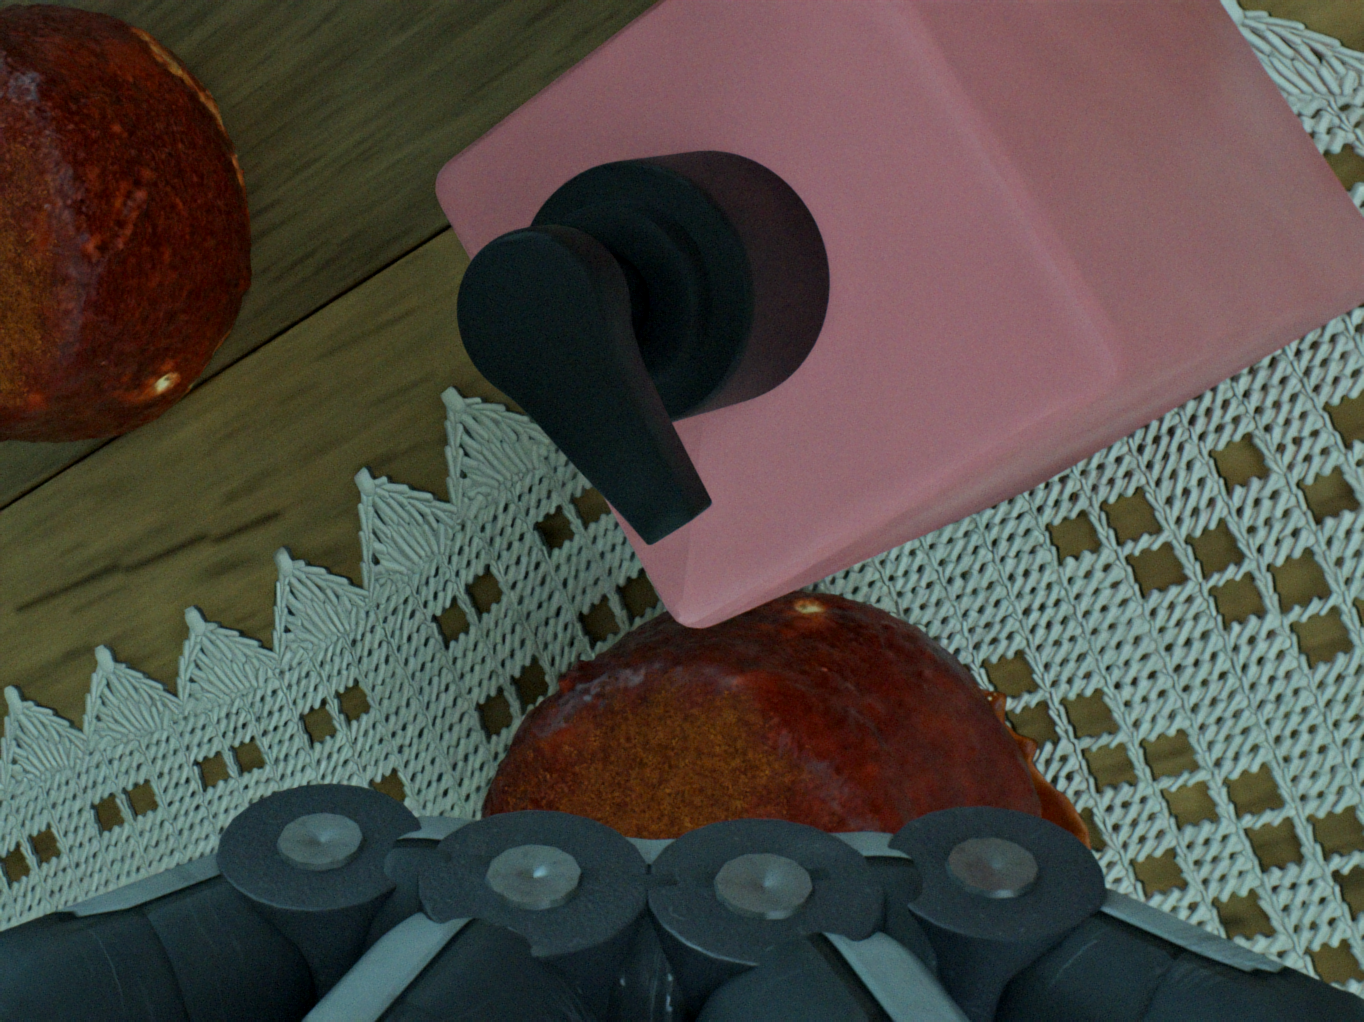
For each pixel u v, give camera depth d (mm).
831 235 359
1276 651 467
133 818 616
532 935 200
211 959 204
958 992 202
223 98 582
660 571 385
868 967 195
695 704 462
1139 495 479
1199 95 422
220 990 203
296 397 580
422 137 555
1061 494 484
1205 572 474
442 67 551
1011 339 351
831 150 360
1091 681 485
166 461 602
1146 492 476
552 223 352
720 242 339
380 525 567
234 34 579
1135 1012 195
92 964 202
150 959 203
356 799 217
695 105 370
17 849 638
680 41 373
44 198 535
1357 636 459
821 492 368
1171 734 478
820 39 361
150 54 568
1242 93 437
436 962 197
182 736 603
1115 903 204
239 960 204
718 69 369
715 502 376
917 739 465
